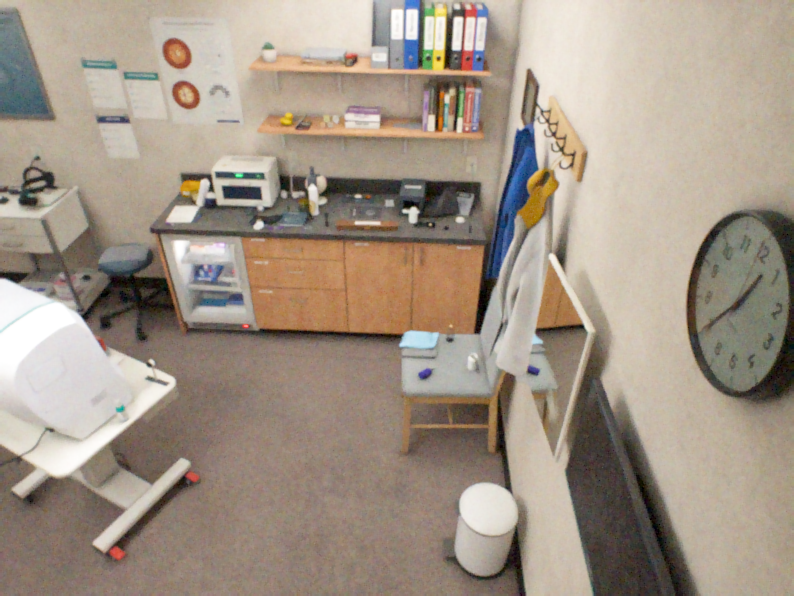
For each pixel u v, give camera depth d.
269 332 3.875
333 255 3.377
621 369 1.360
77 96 3.454
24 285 3.902
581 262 1.729
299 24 3.143
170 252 3.459
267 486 2.866
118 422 2.296
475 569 2.454
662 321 1.144
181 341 3.789
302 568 2.518
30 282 3.933
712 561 0.922
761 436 0.805
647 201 1.243
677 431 1.061
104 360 2.189
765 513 0.789
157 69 3.331
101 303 4.132
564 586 1.776
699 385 0.986
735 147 0.901
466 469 2.961
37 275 4.084
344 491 2.845
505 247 2.407
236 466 2.964
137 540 2.621
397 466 2.973
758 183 0.836
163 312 4.050
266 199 3.467
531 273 2.000
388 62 3.014
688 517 1.006
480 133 3.224
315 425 3.198
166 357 3.657
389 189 3.687
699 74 1.029
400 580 2.478
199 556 2.560
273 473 2.930
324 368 3.584
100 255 4.053
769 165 0.811
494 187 3.658
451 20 3.063
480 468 2.967
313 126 3.298
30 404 1.958
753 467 0.821
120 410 2.257
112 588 2.439
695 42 1.049
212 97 3.410
